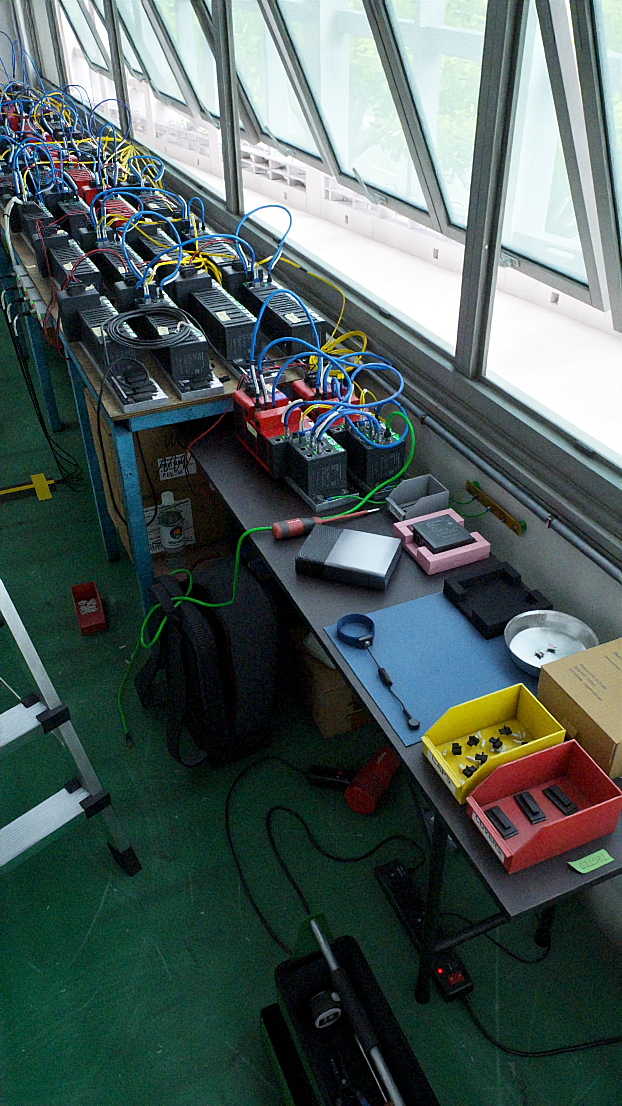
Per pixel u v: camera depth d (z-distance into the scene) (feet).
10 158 11.219
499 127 4.999
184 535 7.639
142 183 10.452
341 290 7.429
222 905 6.020
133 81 29.207
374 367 6.407
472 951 5.721
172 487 7.554
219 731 6.695
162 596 6.269
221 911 5.983
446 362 6.146
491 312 5.679
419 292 12.713
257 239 8.809
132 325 7.554
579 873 3.618
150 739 7.272
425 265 14.017
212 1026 5.366
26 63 18.648
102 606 8.737
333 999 5.243
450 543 5.330
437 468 6.281
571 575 5.099
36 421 12.132
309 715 7.458
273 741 7.226
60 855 6.376
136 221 8.694
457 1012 5.406
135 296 7.382
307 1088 4.926
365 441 5.970
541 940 5.695
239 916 5.950
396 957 5.695
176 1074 5.151
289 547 5.577
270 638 6.479
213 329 7.185
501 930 5.836
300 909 5.983
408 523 5.588
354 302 7.125
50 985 5.597
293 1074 5.106
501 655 4.697
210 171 23.230
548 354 10.217
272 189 19.565
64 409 12.428
